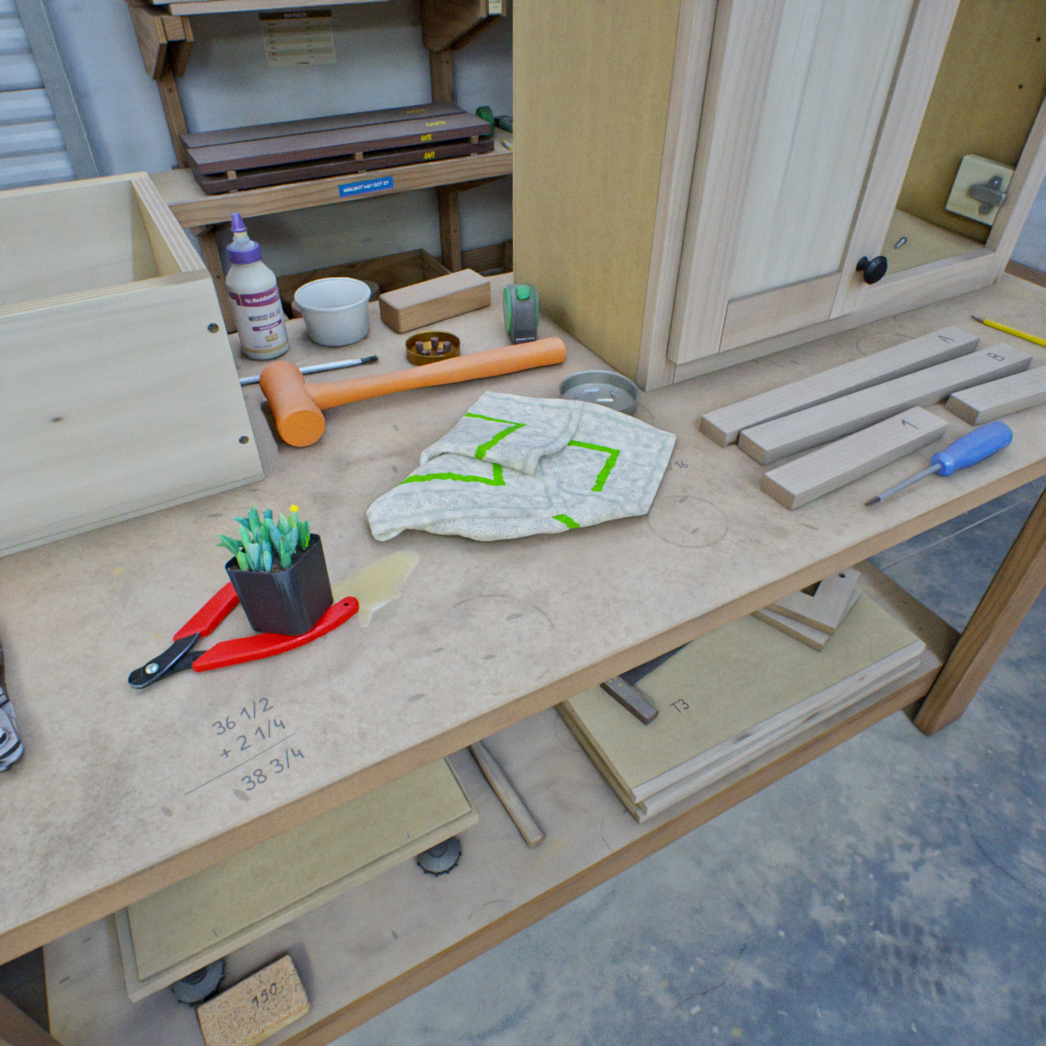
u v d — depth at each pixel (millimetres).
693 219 738
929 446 787
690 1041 1014
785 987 1063
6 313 558
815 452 745
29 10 1793
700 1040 1015
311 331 931
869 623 1277
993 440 754
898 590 1415
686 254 763
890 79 756
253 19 2082
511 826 1068
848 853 1206
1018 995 1058
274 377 799
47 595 623
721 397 856
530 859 1033
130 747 518
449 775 962
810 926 1124
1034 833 1233
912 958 1092
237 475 722
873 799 1276
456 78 2428
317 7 2138
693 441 791
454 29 2127
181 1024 885
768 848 1212
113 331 596
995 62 986
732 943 1106
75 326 581
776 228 796
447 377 847
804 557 662
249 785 497
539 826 1068
